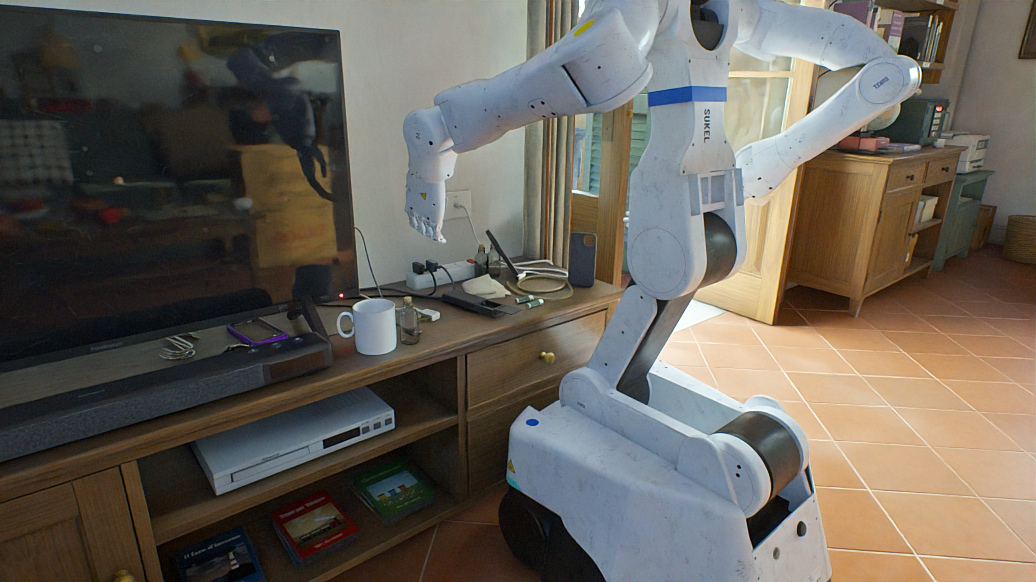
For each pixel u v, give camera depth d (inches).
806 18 43.93
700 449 43.12
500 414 57.21
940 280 142.30
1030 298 130.90
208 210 43.59
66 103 36.83
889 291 133.79
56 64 36.06
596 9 28.84
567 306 58.37
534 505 50.50
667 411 54.59
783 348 103.10
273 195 46.32
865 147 111.78
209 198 43.43
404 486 57.38
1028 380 93.31
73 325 40.01
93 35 36.84
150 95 39.53
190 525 40.22
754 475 41.37
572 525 47.47
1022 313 121.85
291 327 52.14
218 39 41.24
